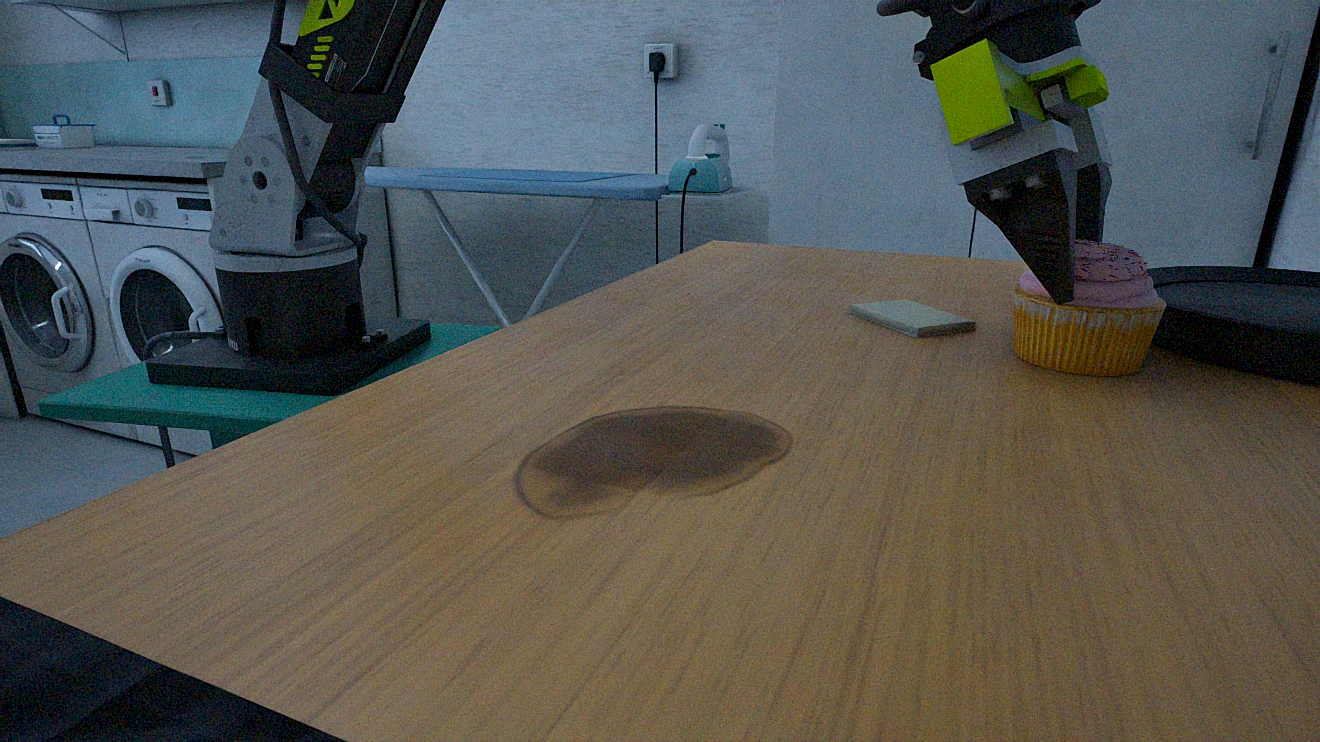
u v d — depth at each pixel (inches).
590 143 83.36
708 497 8.88
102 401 18.89
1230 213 44.43
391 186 73.63
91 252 88.42
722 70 75.28
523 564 7.53
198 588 7.13
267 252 20.03
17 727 5.44
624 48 78.68
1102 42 44.53
